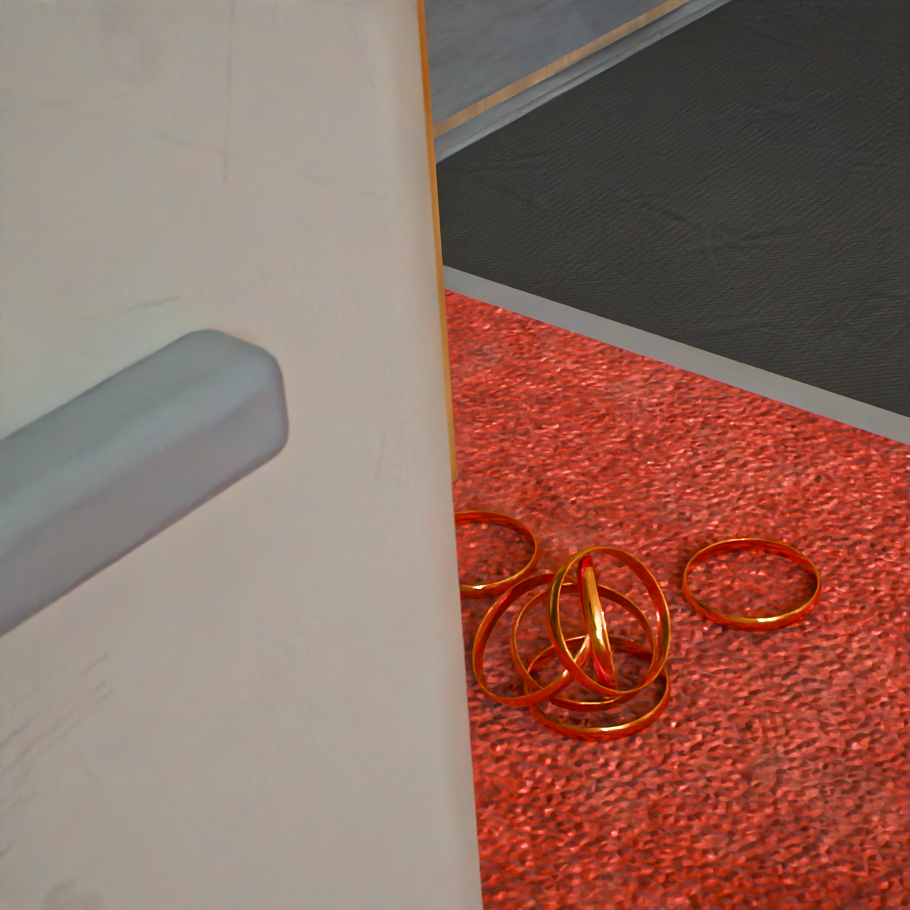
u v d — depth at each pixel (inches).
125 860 9.19
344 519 9.73
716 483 37.43
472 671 32.81
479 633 32.89
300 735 10.06
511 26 53.49
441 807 11.57
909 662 32.35
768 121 52.60
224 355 8.02
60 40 7.18
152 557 8.60
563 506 37.04
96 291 7.76
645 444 38.82
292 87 8.32
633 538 35.97
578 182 49.80
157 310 8.09
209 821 9.64
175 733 9.17
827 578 34.54
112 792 8.93
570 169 50.55
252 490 9.03
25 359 7.57
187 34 7.70
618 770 30.44
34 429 7.58
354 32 8.53
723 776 30.18
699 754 30.66
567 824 29.44
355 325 9.26
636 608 32.66
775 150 50.86
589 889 28.24
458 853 12.06
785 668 32.40
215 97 7.95
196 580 8.91
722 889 28.08
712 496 37.05
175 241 8.04
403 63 9.02
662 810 29.59
